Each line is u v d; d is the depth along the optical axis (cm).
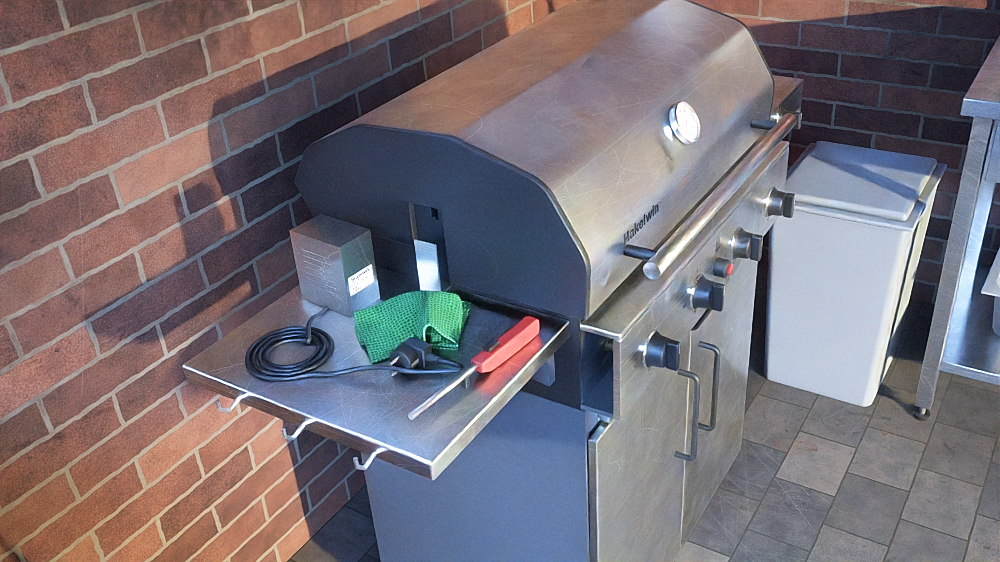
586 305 134.3
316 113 198.0
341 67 201.2
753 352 283.6
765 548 218.9
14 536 159.6
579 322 138.7
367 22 204.9
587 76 154.8
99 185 157.8
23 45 141.2
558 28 176.1
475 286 144.2
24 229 148.2
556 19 181.7
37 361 155.6
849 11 270.9
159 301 174.3
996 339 248.2
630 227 140.6
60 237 153.9
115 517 177.3
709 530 224.7
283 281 201.4
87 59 150.6
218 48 172.3
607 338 150.6
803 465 241.3
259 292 196.0
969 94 208.3
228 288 188.2
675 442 184.8
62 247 154.6
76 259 157.4
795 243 244.2
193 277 179.9
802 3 276.8
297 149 195.7
